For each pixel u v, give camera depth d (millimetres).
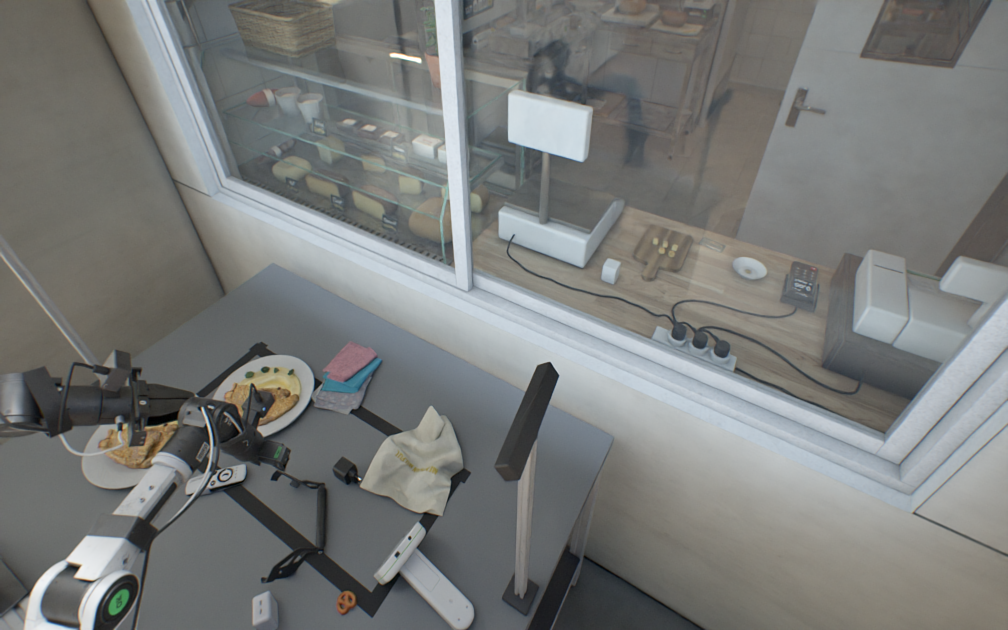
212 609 1003
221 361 1478
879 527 1091
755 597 1462
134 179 1909
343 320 1603
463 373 1445
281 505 1158
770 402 1154
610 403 1342
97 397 772
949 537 1015
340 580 1040
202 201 1996
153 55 1626
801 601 1362
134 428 778
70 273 1824
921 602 1143
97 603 607
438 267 1490
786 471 1144
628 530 1632
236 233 1989
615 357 1293
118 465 1226
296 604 1008
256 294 1695
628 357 1293
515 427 633
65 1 1600
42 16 1566
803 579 1310
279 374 1408
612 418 1371
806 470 1112
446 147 1220
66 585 621
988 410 880
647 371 1259
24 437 1294
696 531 1442
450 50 1068
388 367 1461
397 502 1134
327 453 1256
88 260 1859
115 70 1759
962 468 923
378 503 1161
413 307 1598
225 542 1098
